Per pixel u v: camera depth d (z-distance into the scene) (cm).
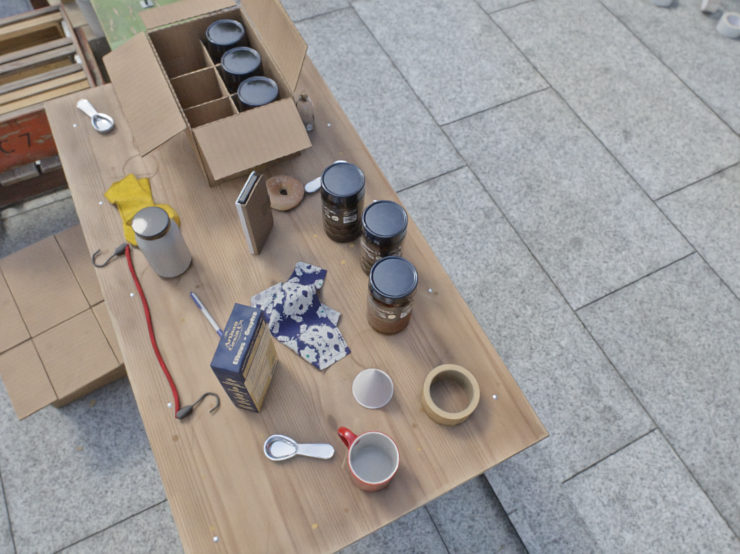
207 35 118.8
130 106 110.2
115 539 153.8
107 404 171.3
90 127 126.8
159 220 98.2
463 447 96.4
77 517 156.0
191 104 124.8
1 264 166.7
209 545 87.6
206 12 120.5
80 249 170.3
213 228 115.3
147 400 98.0
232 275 110.3
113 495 159.1
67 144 124.2
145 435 167.4
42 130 154.3
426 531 158.0
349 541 88.7
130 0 153.9
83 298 162.6
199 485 91.7
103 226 114.5
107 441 166.1
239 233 115.0
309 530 89.2
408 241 115.7
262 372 92.0
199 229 115.1
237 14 123.3
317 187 119.7
